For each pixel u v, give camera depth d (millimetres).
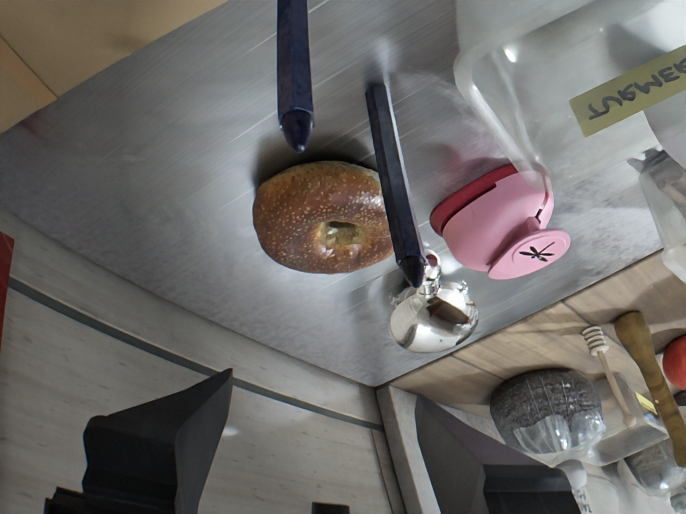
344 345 523
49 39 223
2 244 256
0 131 236
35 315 279
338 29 309
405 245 281
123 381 323
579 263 562
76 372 290
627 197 515
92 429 132
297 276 433
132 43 246
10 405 231
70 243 324
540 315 608
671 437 593
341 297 471
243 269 406
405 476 548
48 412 254
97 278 345
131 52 248
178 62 281
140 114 290
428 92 362
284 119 198
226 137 325
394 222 290
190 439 160
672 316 729
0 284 243
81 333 309
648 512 1128
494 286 539
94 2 224
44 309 288
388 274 471
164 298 401
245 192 358
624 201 517
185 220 353
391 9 314
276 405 459
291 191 343
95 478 130
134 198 324
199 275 392
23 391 244
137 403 325
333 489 461
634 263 605
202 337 420
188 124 308
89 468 132
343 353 532
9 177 272
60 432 255
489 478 180
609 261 579
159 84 284
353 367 557
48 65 230
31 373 256
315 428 488
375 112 331
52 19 218
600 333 667
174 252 368
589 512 879
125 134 293
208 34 279
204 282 399
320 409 512
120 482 134
